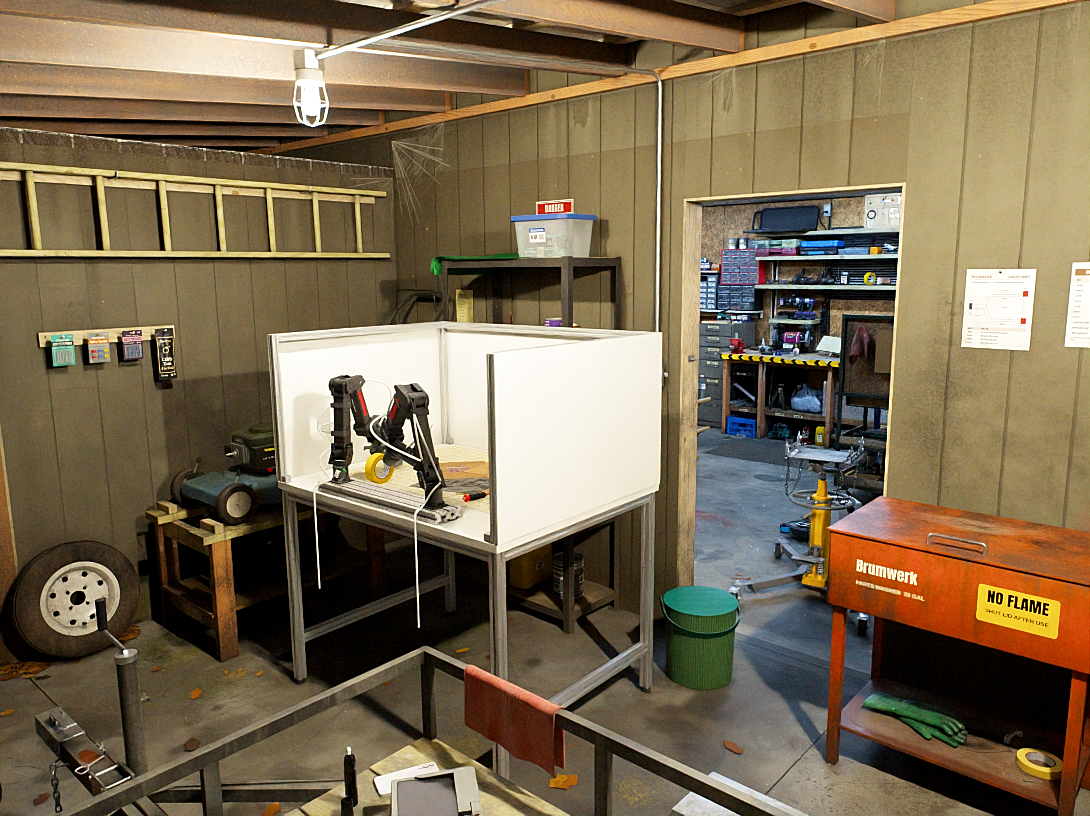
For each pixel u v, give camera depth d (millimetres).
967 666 3074
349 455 3127
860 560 2670
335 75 3289
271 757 2932
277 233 4410
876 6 2811
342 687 1962
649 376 3084
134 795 1600
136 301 3896
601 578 4243
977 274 2873
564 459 2730
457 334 3866
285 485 3280
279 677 3506
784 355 8063
